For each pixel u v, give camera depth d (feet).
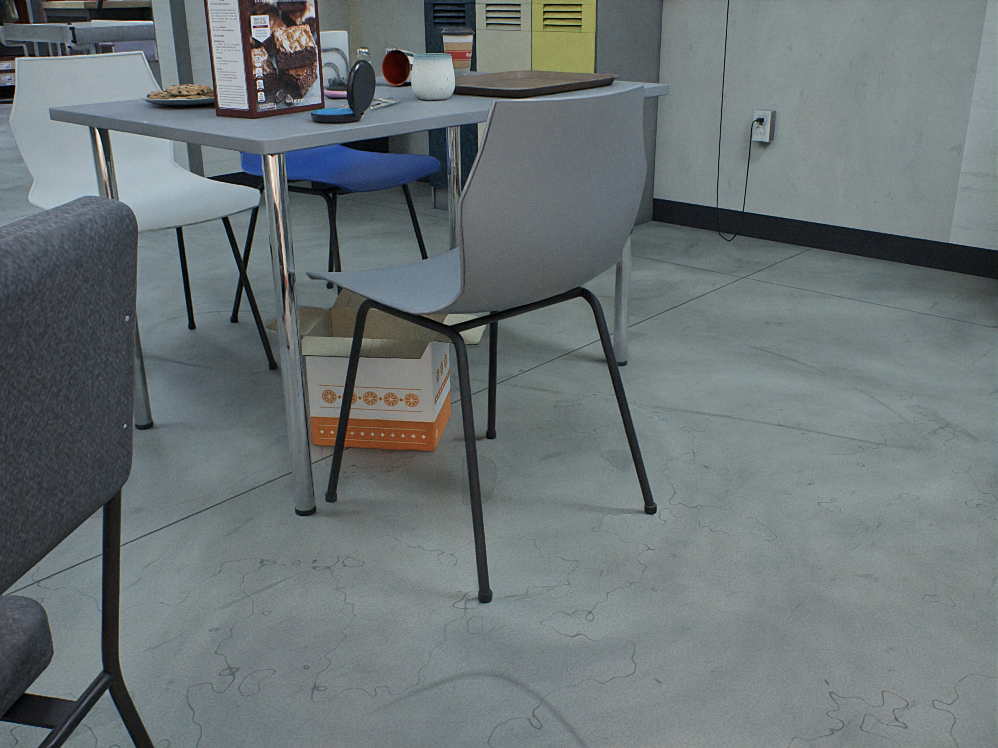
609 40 12.219
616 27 12.262
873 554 5.739
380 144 16.181
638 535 5.963
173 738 4.370
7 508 1.983
